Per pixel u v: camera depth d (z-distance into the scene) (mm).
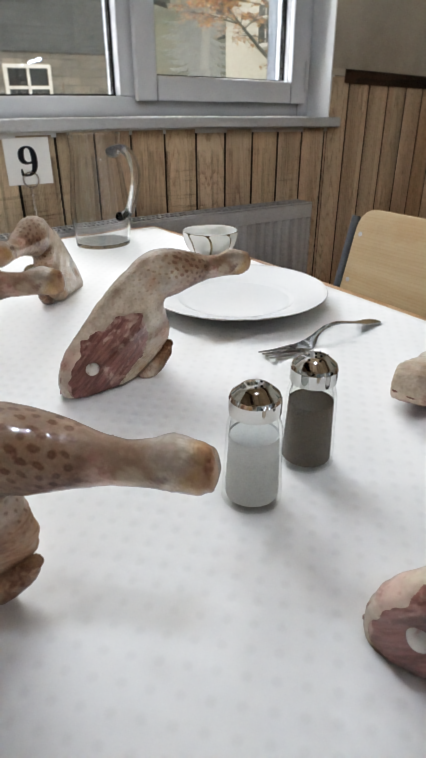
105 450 211
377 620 231
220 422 425
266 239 1496
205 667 234
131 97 1292
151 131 1264
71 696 221
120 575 282
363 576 281
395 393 427
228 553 297
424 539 305
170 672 232
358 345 566
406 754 199
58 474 207
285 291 717
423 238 853
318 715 214
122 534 311
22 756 198
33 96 1164
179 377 498
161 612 261
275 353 541
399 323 626
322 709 216
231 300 686
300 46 1486
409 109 1751
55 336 592
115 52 1236
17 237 583
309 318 641
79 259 912
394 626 222
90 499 339
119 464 210
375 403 452
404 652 224
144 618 258
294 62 1497
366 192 1792
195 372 507
